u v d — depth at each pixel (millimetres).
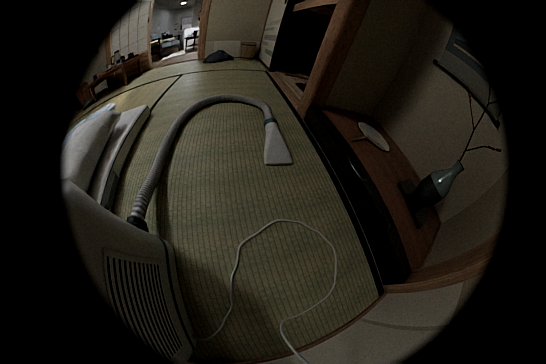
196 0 1372
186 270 205
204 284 201
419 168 538
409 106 528
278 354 112
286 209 372
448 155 352
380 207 342
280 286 245
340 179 476
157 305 69
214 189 351
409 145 587
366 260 319
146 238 131
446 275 87
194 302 162
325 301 232
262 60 1350
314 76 512
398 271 229
